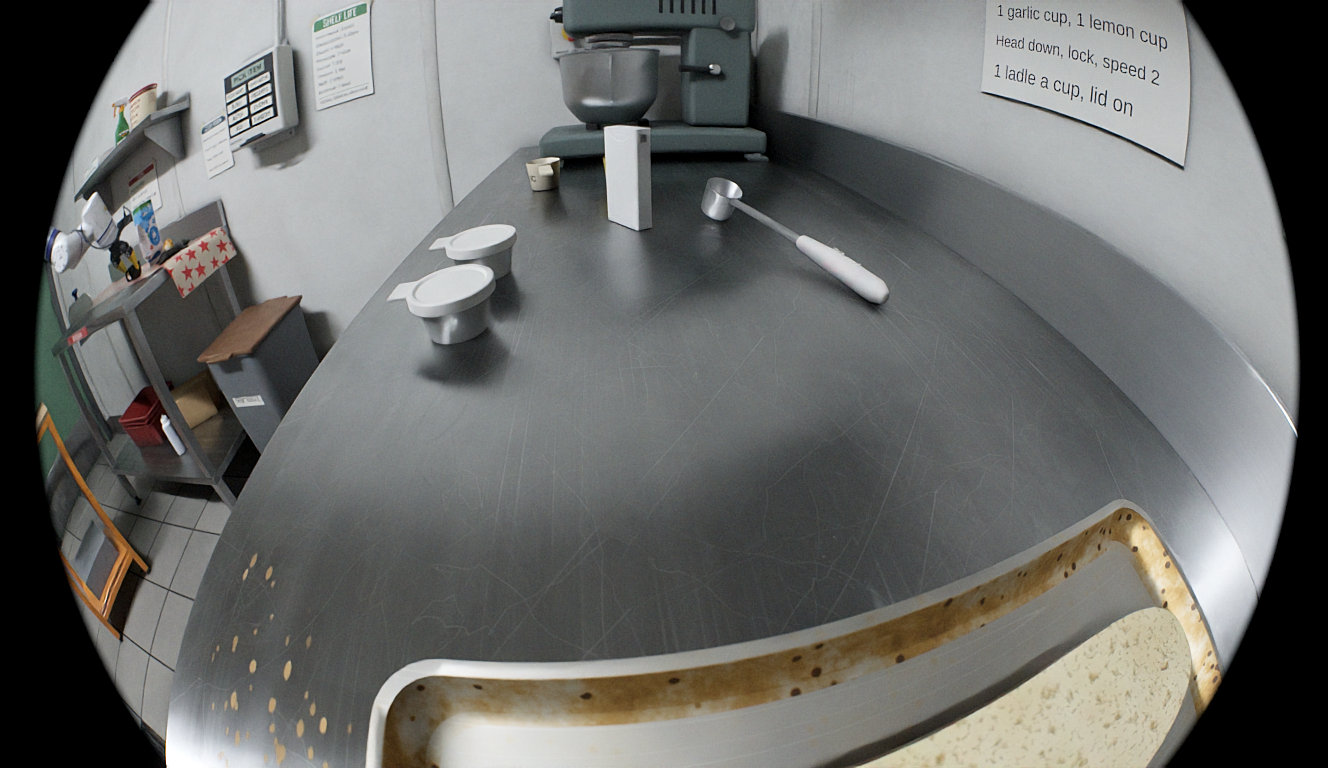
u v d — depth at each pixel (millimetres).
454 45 925
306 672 110
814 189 670
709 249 434
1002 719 76
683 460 214
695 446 222
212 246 926
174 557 860
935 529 174
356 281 1258
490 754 101
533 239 469
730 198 479
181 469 933
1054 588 133
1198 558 111
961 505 183
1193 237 160
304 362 1185
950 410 239
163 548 866
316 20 746
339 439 219
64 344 465
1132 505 139
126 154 603
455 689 111
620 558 171
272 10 663
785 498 194
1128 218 229
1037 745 65
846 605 150
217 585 127
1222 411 135
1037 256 337
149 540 862
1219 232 129
